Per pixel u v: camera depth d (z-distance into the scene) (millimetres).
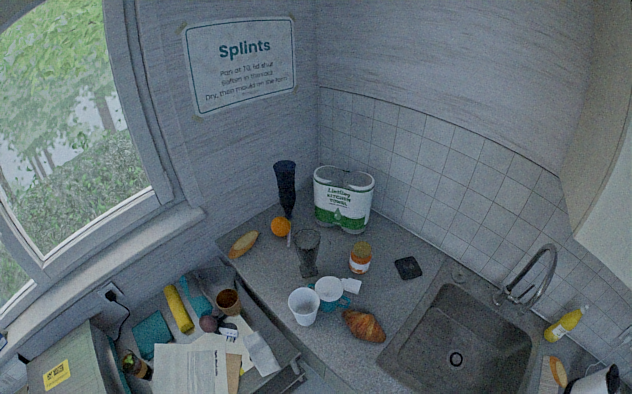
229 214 917
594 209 167
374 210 1016
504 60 373
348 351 574
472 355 630
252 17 568
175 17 416
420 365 646
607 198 140
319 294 610
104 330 605
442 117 606
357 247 734
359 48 681
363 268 746
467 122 552
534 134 403
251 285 749
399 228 932
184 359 583
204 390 514
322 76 868
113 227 614
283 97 830
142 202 671
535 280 527
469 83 487
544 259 483
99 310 595
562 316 408
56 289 456
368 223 960
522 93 380
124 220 640
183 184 707
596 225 168
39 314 357
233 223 954
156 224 721
